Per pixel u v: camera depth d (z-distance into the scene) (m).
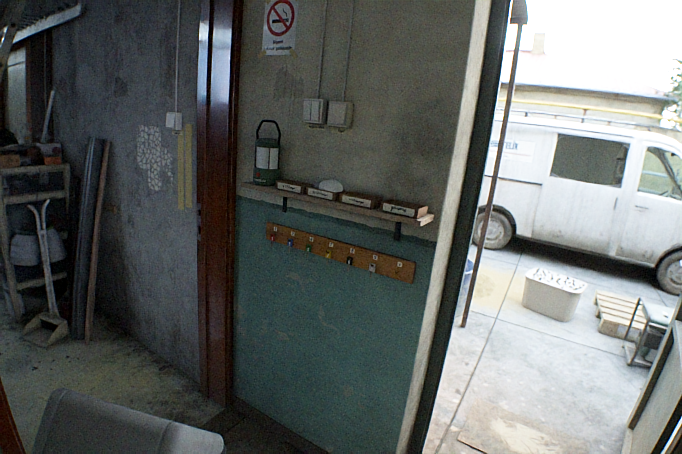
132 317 2.313
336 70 1.211
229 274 1.655
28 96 2.718
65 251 2.388
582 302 3.597
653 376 1.697
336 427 1.508
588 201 4.301
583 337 2.886
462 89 1.013
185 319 1.968
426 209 1.081
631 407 2.032
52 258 2.307
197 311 1.891
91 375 1.949
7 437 0.945
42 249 2.136
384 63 1.118
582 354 2.628
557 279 3.335
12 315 2.363
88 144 2.149
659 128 5.893
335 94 1.230
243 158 1.514
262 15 1.332
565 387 2.231
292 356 1.570
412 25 1.050
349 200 1.147
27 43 2.610
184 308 1.953
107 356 2.133
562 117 4.799
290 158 1.382
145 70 1.780
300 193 1.250
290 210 1.428
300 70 1.287
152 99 1.786
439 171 1.089
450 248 1.314
